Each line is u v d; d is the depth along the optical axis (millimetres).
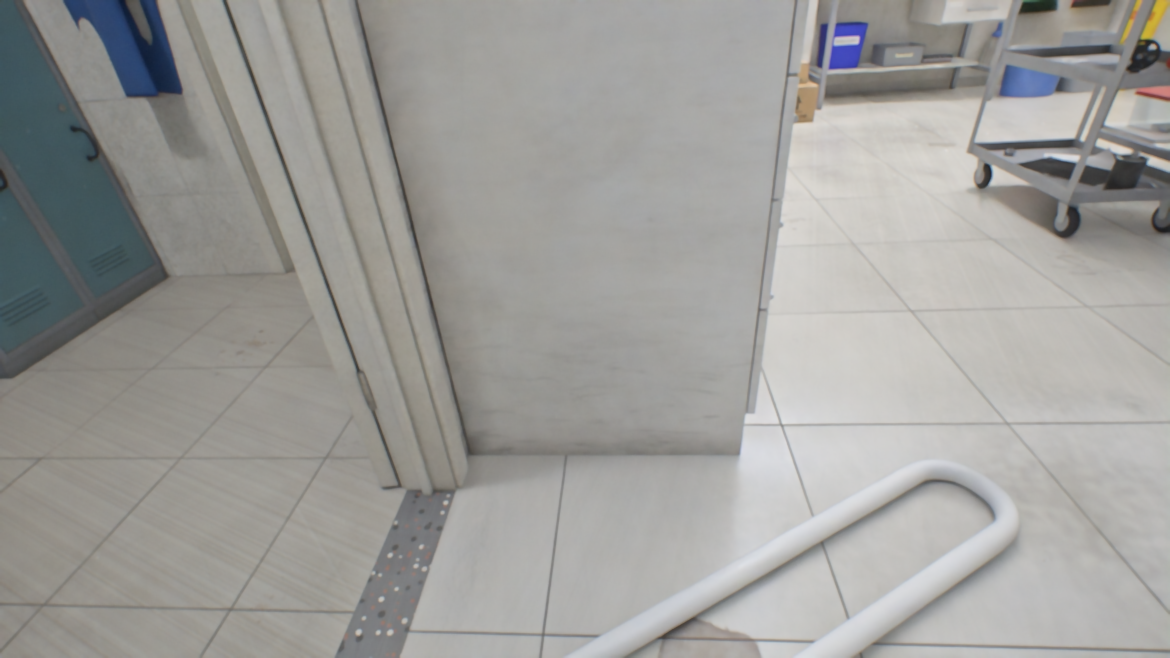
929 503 967
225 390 1390
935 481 1007
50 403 1392
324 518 1025
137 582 936
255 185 1809
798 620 809
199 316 1738
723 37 699
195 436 1247
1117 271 1607
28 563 983
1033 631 775
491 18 703
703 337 947
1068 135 2795
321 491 1082
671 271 882
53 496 1118
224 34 650
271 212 1886
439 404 952
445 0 696
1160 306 1440
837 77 3989
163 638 848
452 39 719
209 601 897
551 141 783
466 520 1001
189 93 1654
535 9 695
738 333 938
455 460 1028
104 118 1712
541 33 709
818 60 3834
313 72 663
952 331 1405
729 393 1010
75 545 1010
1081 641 760
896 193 2258
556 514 999
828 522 905
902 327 1434
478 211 847
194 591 914
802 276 1707
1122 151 2528
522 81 742
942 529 922
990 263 1698
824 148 2877
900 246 1839
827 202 2224
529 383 1026
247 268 1974
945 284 1607
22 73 1531
